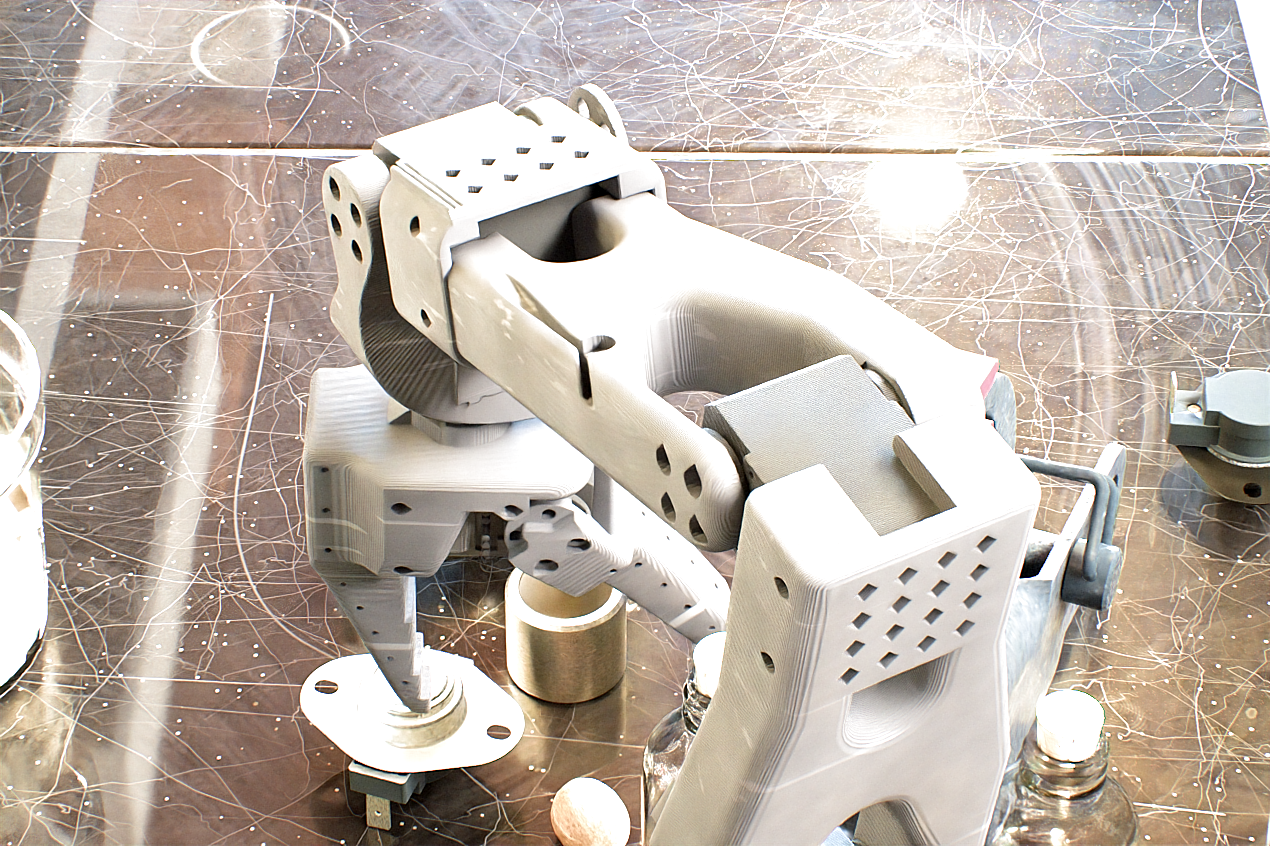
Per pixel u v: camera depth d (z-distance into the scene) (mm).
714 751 579
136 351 993
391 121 1092
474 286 621
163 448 957
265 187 1061
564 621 856
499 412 703
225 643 891
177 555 919
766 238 1041
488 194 633
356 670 853
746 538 543
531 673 869
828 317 591
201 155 1076
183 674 881
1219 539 927
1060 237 1042
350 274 674
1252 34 2471
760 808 572
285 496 940
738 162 1074
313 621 898
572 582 727
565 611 890
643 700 874
